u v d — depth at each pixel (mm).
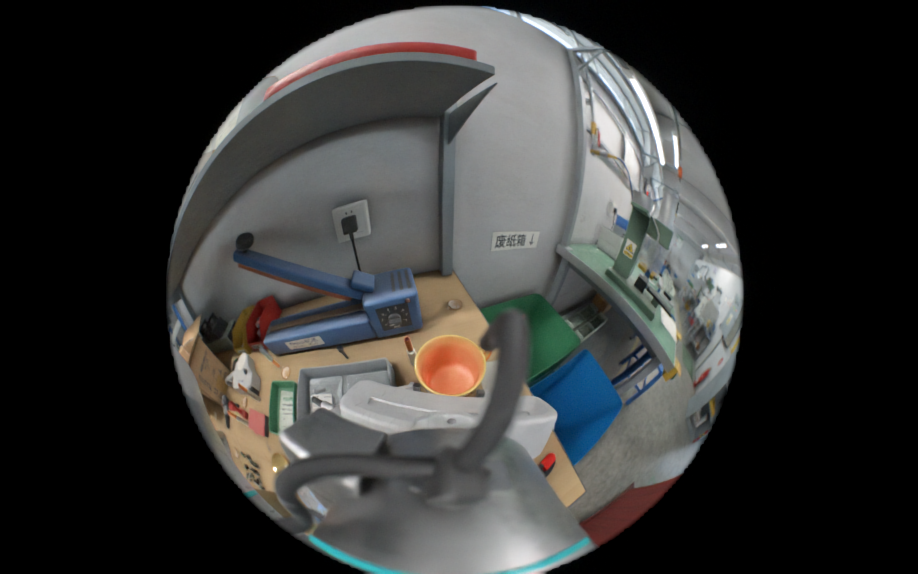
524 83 150
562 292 955
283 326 236
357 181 282
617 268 450
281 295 338
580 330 974
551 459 133
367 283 267
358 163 253
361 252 402
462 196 406
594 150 302
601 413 377
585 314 1093
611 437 447
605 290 451
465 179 375
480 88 176
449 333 347
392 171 302
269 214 191
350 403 97
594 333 980
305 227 282
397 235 415
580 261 548
